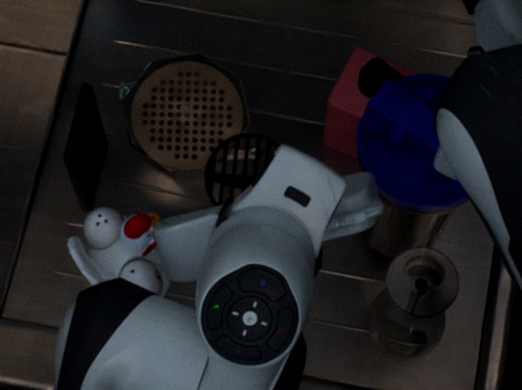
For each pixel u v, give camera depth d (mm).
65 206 1527
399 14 1611
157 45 1599
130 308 980
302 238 1025
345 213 1102
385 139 1252
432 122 1214
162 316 985
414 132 1211
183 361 969
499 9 882
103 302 976
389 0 1602
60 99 1577
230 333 919
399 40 1599
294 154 1049
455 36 1600
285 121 1562
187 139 1488
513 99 764
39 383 1441
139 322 976
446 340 1467
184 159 1476
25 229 1518
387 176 1238
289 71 1583
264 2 1618
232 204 1061
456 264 1498
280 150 1048
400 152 1246
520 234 791
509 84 768
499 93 768
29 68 1905
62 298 1488
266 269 924
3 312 1483
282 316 918
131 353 966
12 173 1848
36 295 1489
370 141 1251
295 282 929
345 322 1475
